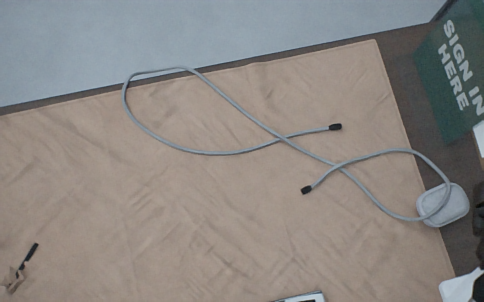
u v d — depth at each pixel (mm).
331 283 1054
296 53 1189
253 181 1098
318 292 1029
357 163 1128
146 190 1075
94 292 1012
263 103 1143
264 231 1071
